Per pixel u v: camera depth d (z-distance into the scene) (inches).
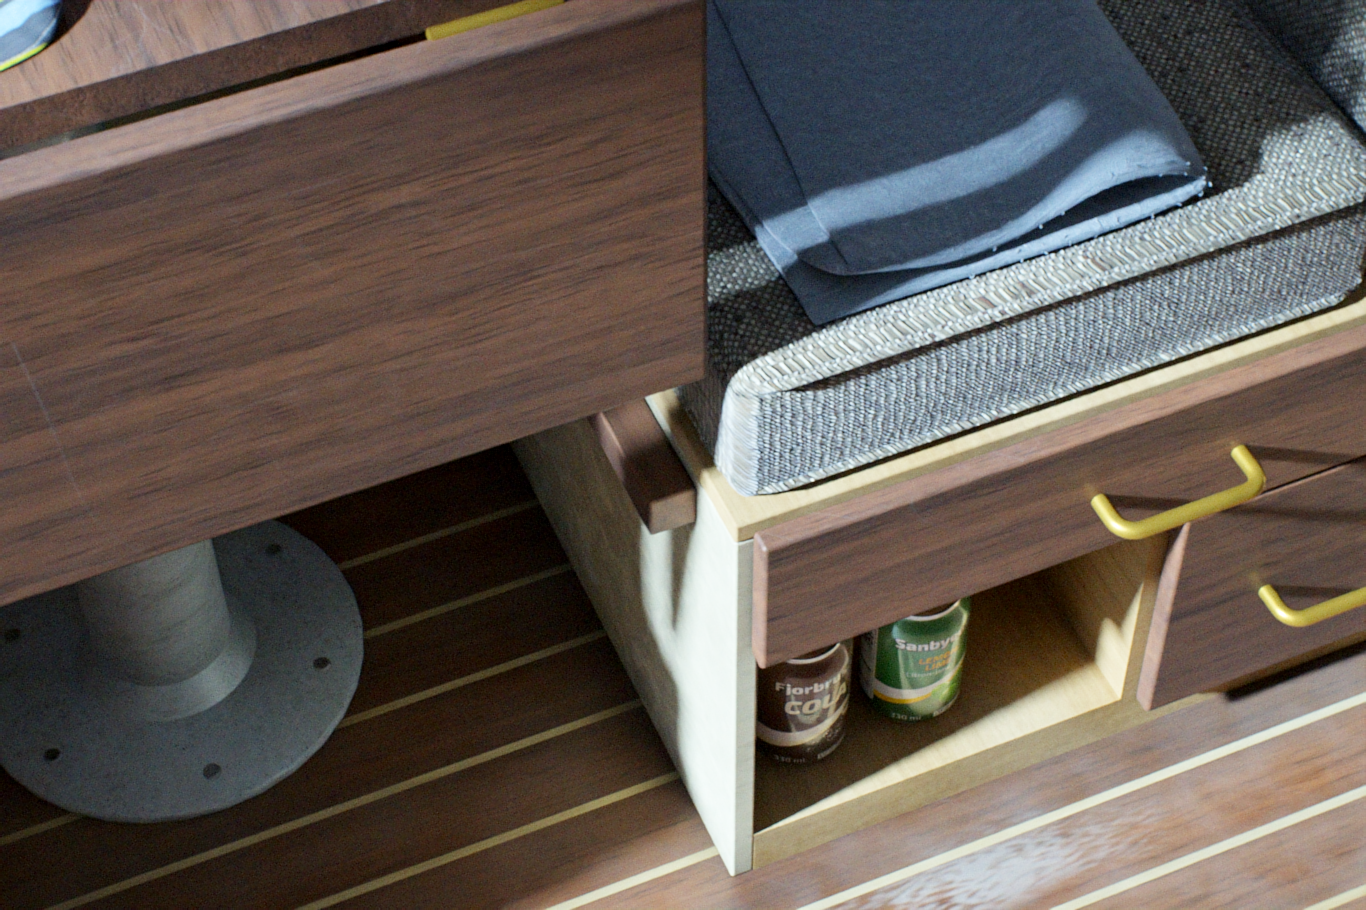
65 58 42.81
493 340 49.09
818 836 65.63
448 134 44.95
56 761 67.43
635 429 57.94
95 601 65.64
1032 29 56.15
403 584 71.47
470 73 44.17
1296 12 58.60
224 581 71.04
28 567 48.42
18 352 44.56
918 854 65.74
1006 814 66.47
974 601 68.88
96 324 44.82
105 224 43.32
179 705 68.08
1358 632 67.95
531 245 47.69
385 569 71.81
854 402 54.08
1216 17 59.41
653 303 50.15
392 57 44.03
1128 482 58.50
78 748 67.69
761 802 64.94
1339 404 59.71
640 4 44.84
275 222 44.80
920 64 57.15
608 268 48.95
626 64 45.45
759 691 63.44
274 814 66.74
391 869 65.65
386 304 47.28
